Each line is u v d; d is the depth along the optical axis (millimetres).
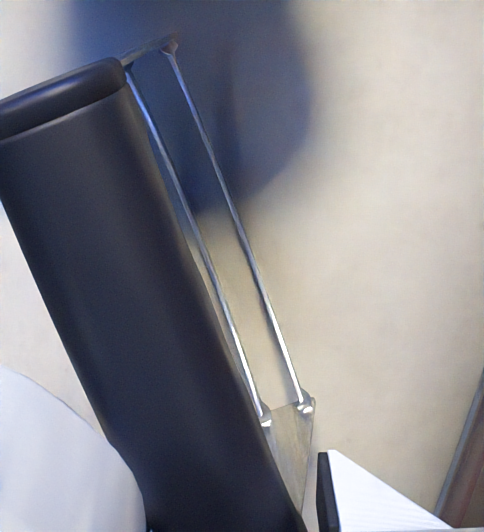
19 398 61
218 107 252
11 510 51
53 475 57
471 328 275
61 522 54
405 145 258
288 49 248
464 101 255
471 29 249
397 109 255
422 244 266
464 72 252
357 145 257
